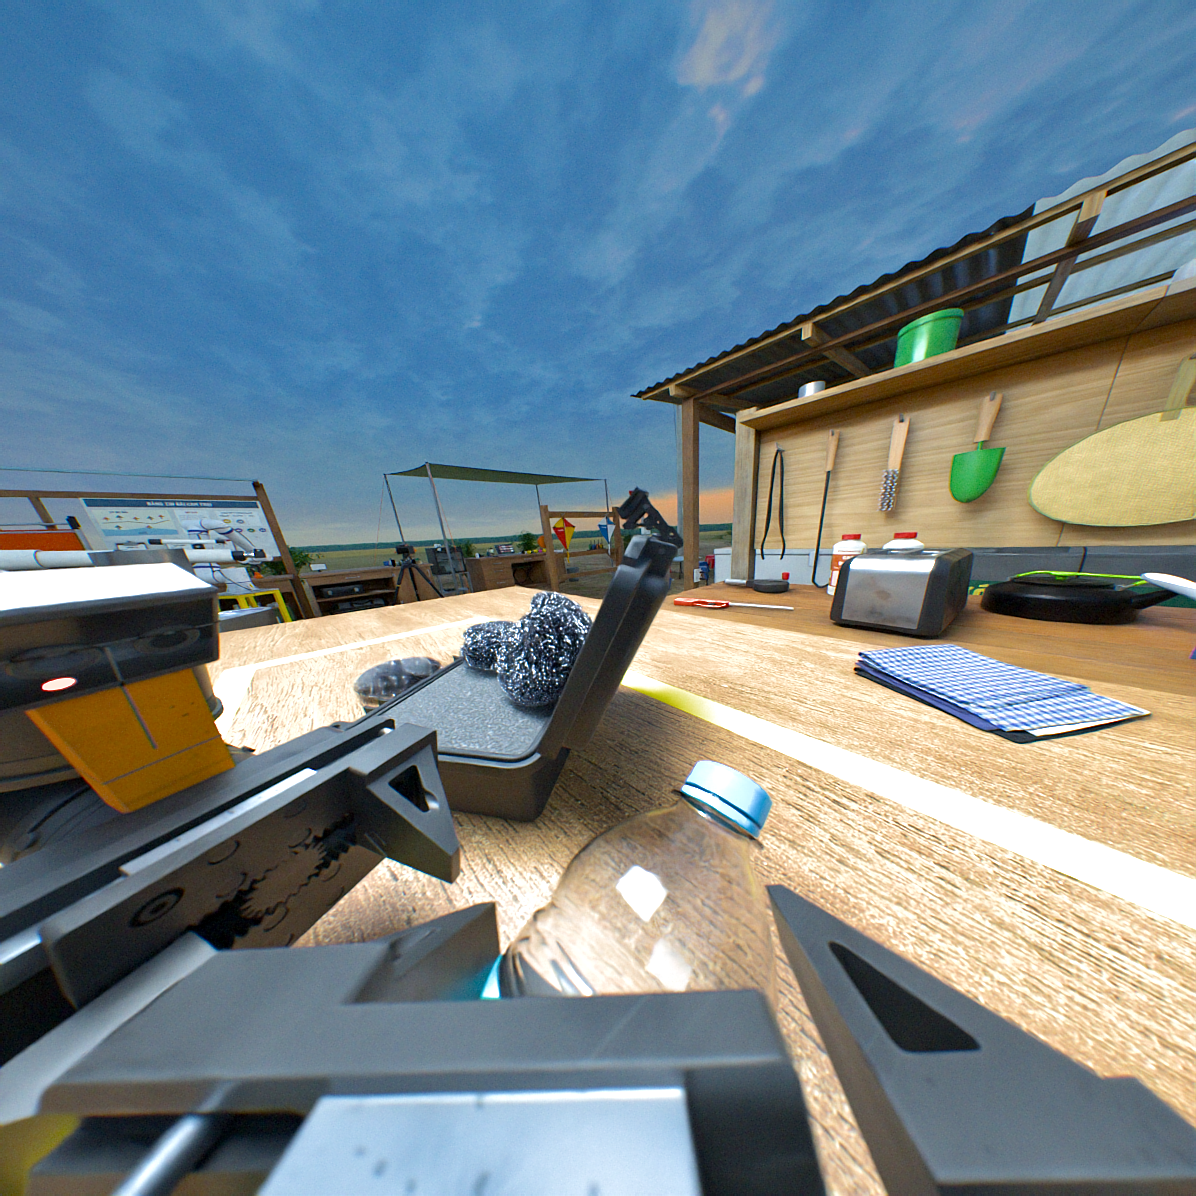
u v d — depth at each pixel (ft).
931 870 0.513
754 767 0.755
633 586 0.391
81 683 0.286
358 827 0.394
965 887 0.487
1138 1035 0.342
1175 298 1.567
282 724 1.067
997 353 2.007
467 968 0.224
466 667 0.997
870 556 1.889
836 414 2.904
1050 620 1.908
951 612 1.815
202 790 0.346
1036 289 5.570
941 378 2.326
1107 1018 0.355
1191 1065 0.322
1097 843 0.540
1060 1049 0.336
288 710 1.160
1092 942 0.418
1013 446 2.271
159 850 0.276
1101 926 0.433
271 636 2.222
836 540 3.164
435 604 3.058
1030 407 2.178
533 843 0.598
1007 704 0.879
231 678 1.496
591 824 0.631
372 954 0.164
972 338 7.134
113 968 0.233
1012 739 0.791
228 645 2.059
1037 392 2.144
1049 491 2.127
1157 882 0.479
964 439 2.419
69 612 0.254
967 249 4.096
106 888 0.257
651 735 0.896
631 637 0.441
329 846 0.405
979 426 2.252
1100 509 2.010
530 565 19.671
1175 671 1.272
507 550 18.371
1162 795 0.621
